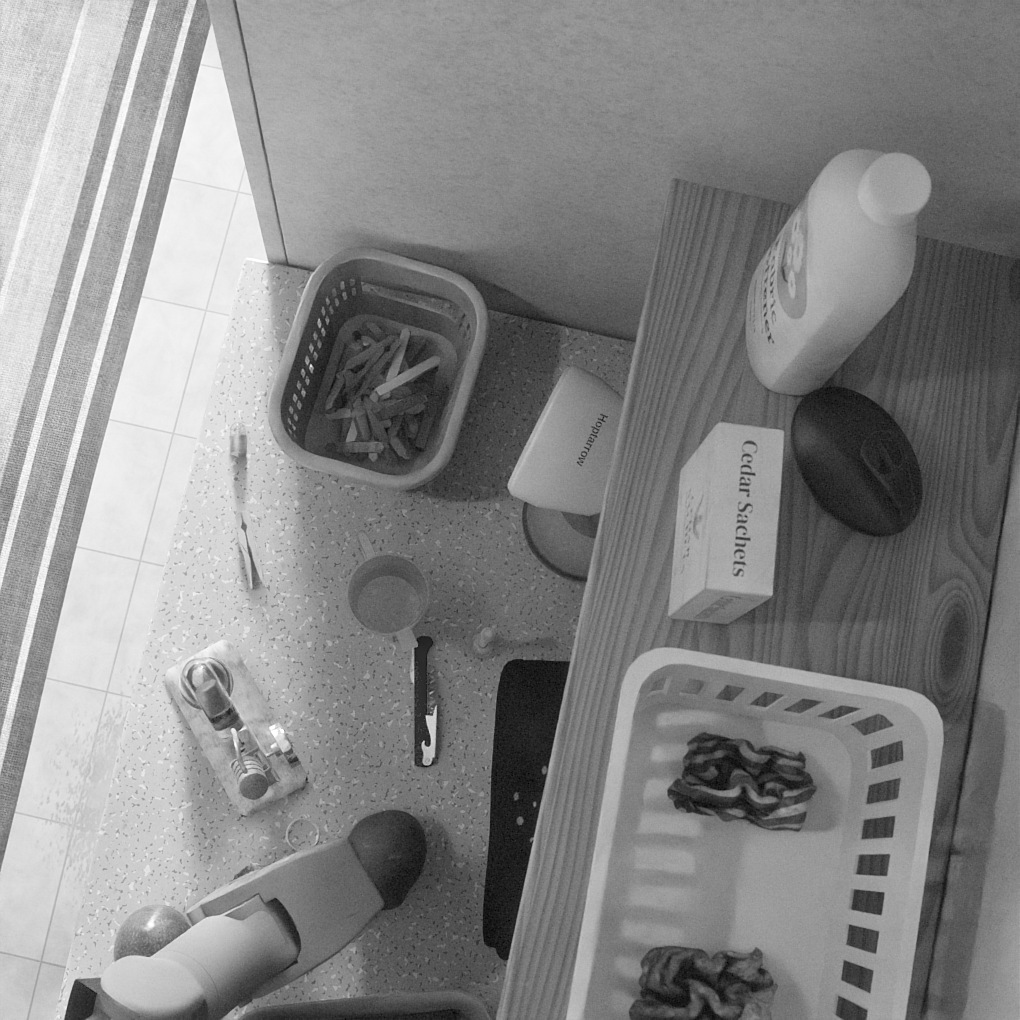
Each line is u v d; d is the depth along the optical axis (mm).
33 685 2311
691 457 1023
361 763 1440
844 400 1045
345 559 1473
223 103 2502
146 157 2473
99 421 2390
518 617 1474
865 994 933
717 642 1045
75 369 2403
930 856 1028
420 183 1266
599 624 1042
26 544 2349
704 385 1077
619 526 1055
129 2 2520
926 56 918
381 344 1465
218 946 1115
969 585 1063
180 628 1451
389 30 1026
